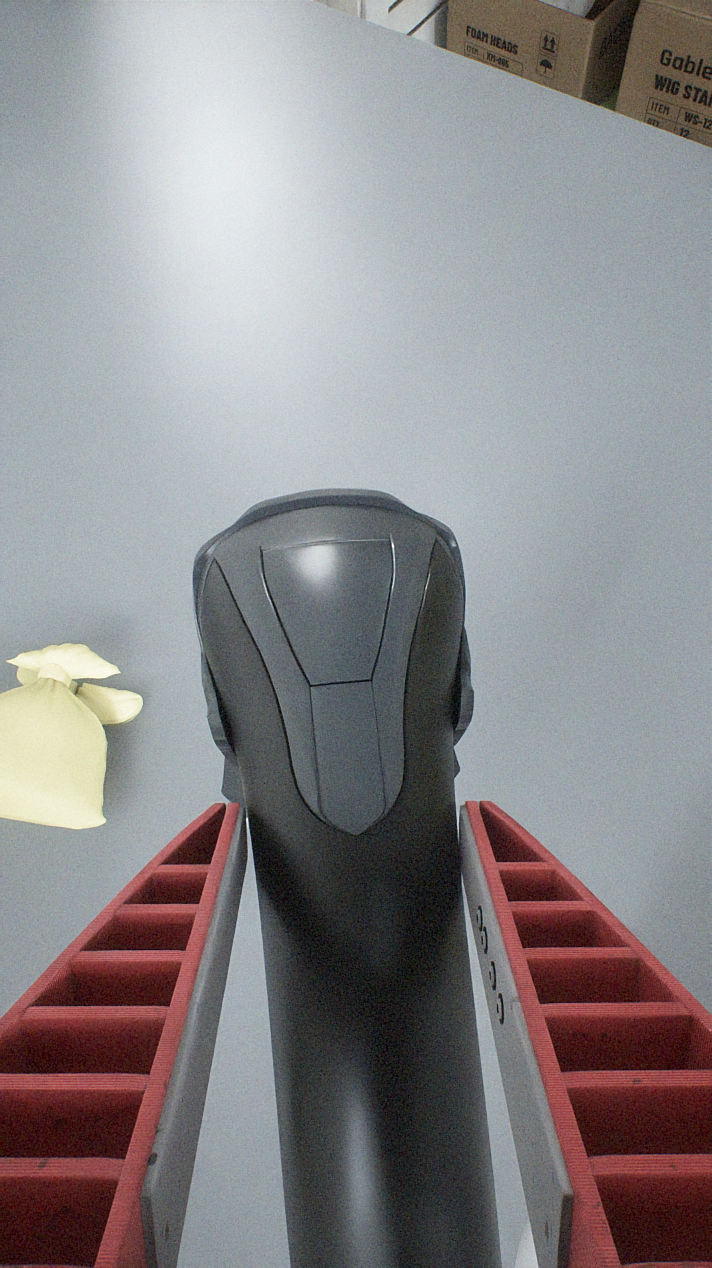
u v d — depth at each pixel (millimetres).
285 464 675
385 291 750
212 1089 489
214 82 888
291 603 180
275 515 200
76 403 710
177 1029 112
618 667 590
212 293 758
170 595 628
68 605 628
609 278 746
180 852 158
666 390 691
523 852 159
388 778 161
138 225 799
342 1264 144
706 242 761
